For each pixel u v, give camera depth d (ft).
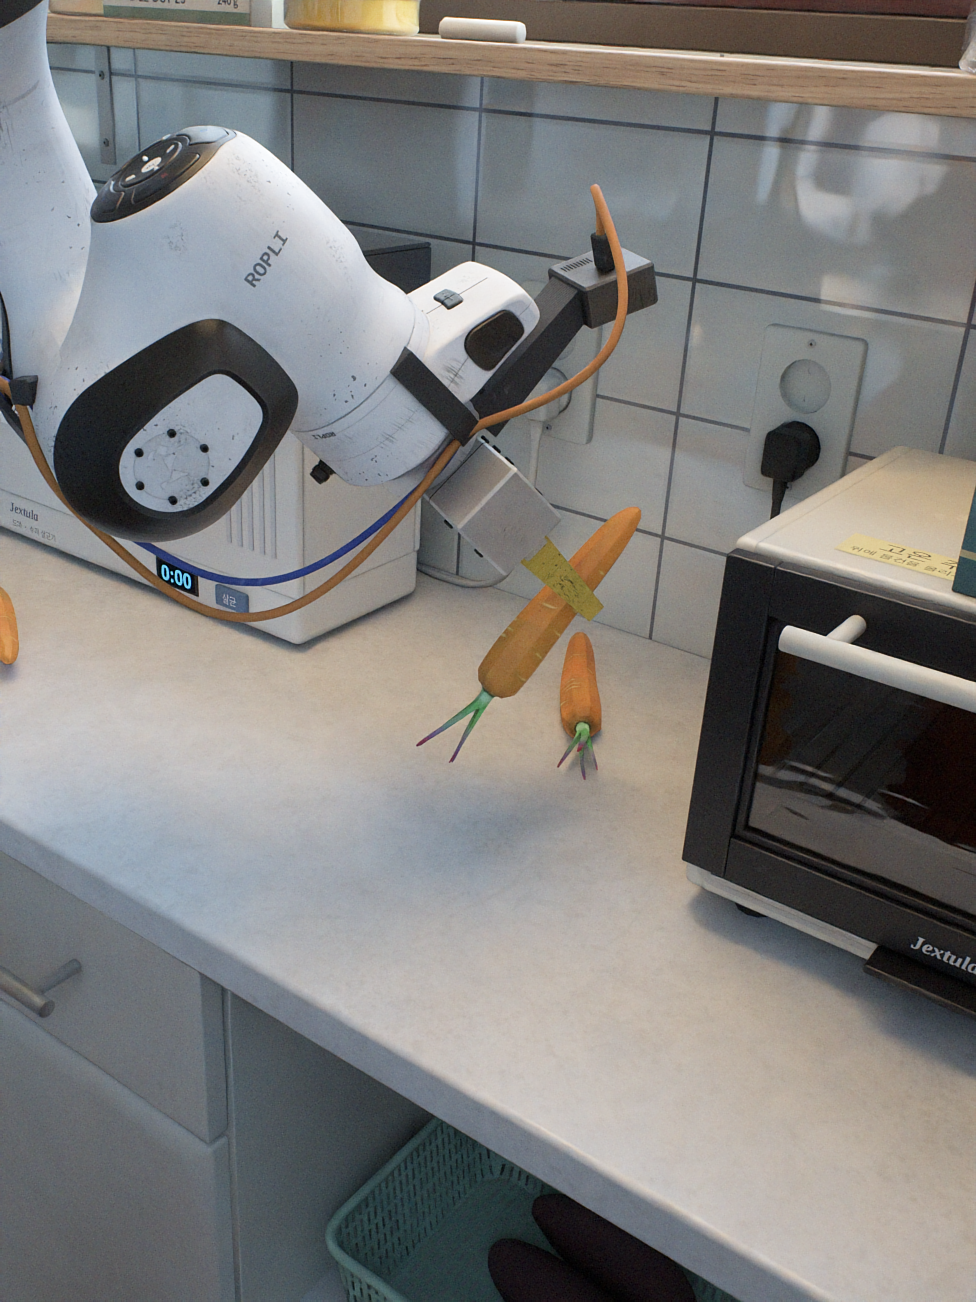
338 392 1.945
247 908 2.312
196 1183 2.722
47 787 2.633
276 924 2.275
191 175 1.719
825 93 2.268
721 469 3.171
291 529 3.108
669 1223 1.776
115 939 2.583
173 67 3.802
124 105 3.972
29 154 1.914
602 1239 3.156
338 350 1.910
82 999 2.750
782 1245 1.721
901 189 2.707
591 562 2.470
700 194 2.972
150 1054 2.653
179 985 2.495
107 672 3.107
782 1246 1.720
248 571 3.252
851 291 2.840
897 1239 1.741
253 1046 2.646
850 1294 1.659
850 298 2.846
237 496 1.948
